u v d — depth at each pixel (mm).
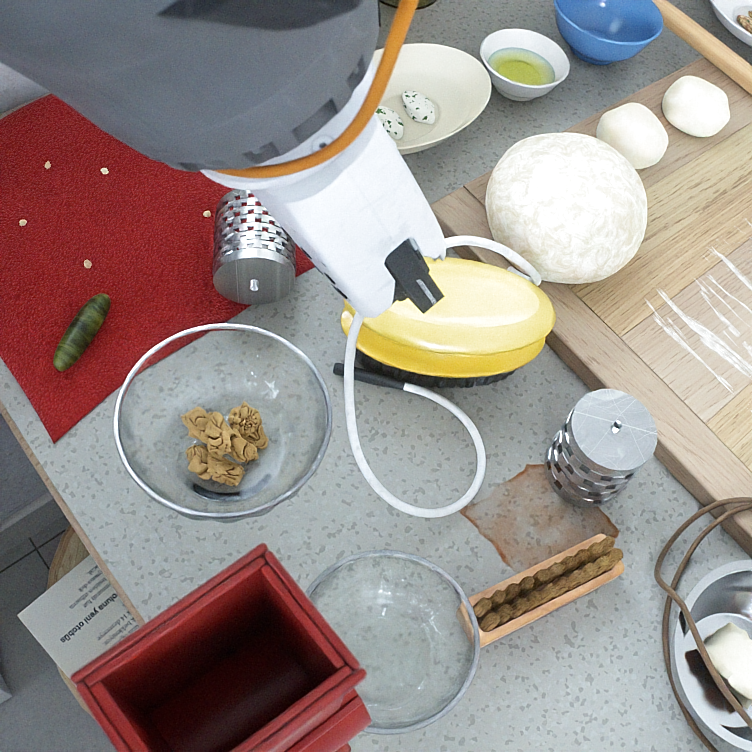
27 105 632
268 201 300
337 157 286
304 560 486
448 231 599
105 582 762
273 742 215
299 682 294
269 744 215
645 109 636
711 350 571
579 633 483
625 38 737
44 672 1123
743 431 542
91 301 532
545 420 549
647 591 500
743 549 519
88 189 597
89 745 1084
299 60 220
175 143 236
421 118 654
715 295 595
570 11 737
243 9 145
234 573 237
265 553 240
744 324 586
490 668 467
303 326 563
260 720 287
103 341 538
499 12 754
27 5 152
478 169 651
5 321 536
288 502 502
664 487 535
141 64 190
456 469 525
